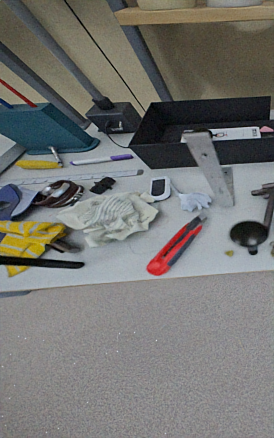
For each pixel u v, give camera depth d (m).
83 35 0.316
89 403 0.750
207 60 0.366
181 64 0.369
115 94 0.416
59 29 0.306
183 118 0.409
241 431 0.695
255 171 0.325
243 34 0.332
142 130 0.318
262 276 1.050
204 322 0.916
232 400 0.746
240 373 0.796
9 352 0.859
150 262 0.210
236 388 0.768
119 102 0.393
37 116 0.301
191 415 0.723
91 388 0.777
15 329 0.915
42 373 0.810
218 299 0.980
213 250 0.233
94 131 0.422
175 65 0.370
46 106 0.301
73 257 0.231
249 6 0.242
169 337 0.881
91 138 0.383
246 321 0.915
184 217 0.266
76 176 0.325
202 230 0.252
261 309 0.946
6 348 0.868
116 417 0.724
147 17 0.240
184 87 0.413
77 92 0.405
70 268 0.210
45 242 0.223
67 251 0.225
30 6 0.280
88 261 0.228
